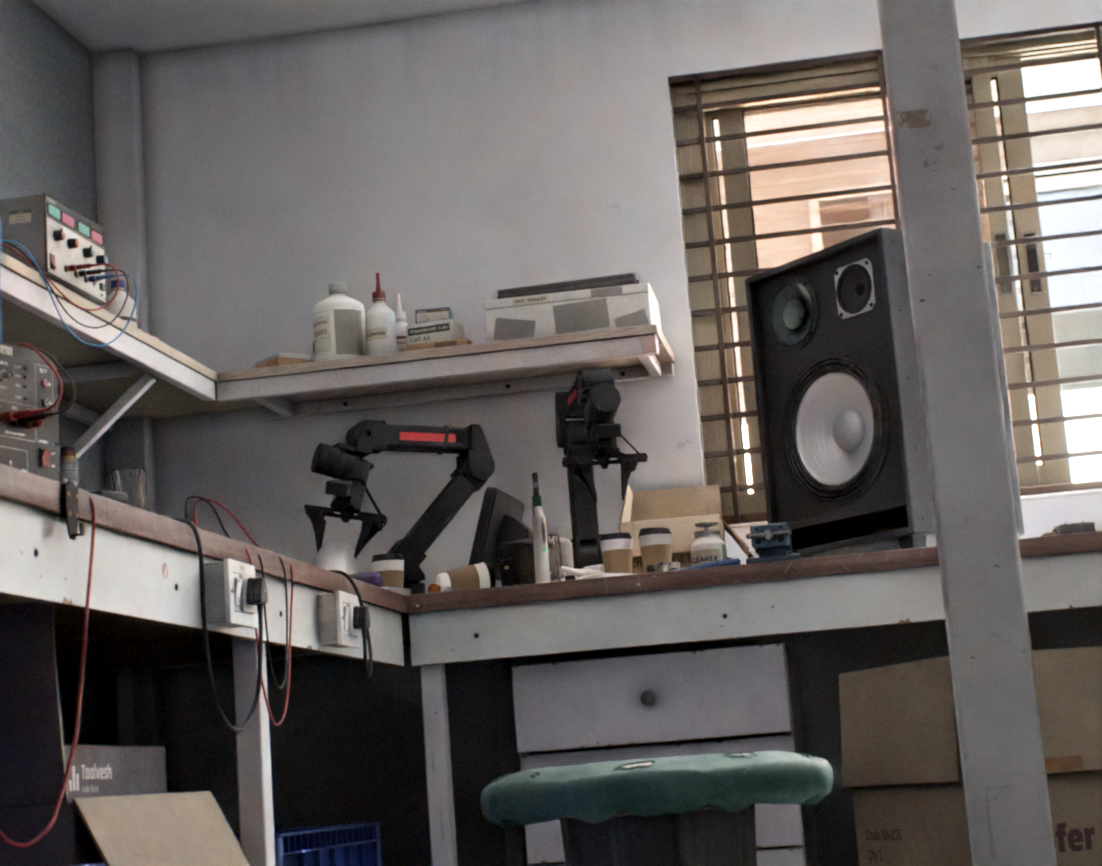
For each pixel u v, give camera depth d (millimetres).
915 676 3277
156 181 4817
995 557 2508
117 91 4810
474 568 3787
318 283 4703
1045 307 4483
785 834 3624
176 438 4696
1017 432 4417
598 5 4704
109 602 2301
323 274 4704
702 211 4590
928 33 2638
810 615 3556
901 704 3313
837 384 3934
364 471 4034
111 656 4145
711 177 4643
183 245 4777
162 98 4852
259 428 4665
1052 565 3501
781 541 3545
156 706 4539
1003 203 4509
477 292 4633
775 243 4591
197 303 4745
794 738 3682
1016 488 3893
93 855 2409
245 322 4717
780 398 4056
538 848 3695
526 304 4341
